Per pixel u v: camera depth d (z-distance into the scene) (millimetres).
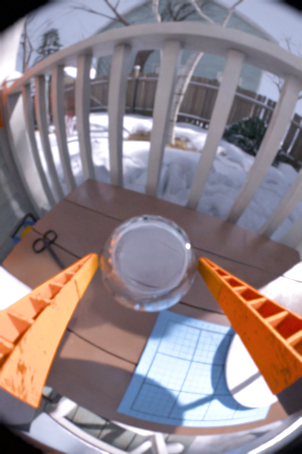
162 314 188
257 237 326
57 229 256
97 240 257
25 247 211
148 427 63
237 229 333
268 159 250
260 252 295
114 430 163
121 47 141
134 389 107
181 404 96
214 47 123
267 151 239
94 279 208
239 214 375
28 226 524
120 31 90
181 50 146
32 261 198
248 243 308
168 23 74
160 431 59
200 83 2359
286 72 102
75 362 117
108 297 194
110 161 386
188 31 86
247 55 112
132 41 126
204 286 229
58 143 379
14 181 553
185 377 127
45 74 193
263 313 52
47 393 207
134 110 3308
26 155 500
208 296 218
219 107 215
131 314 184
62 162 438
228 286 65
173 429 63
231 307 59
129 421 68
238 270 257
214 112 226
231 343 155
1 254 559
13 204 600
